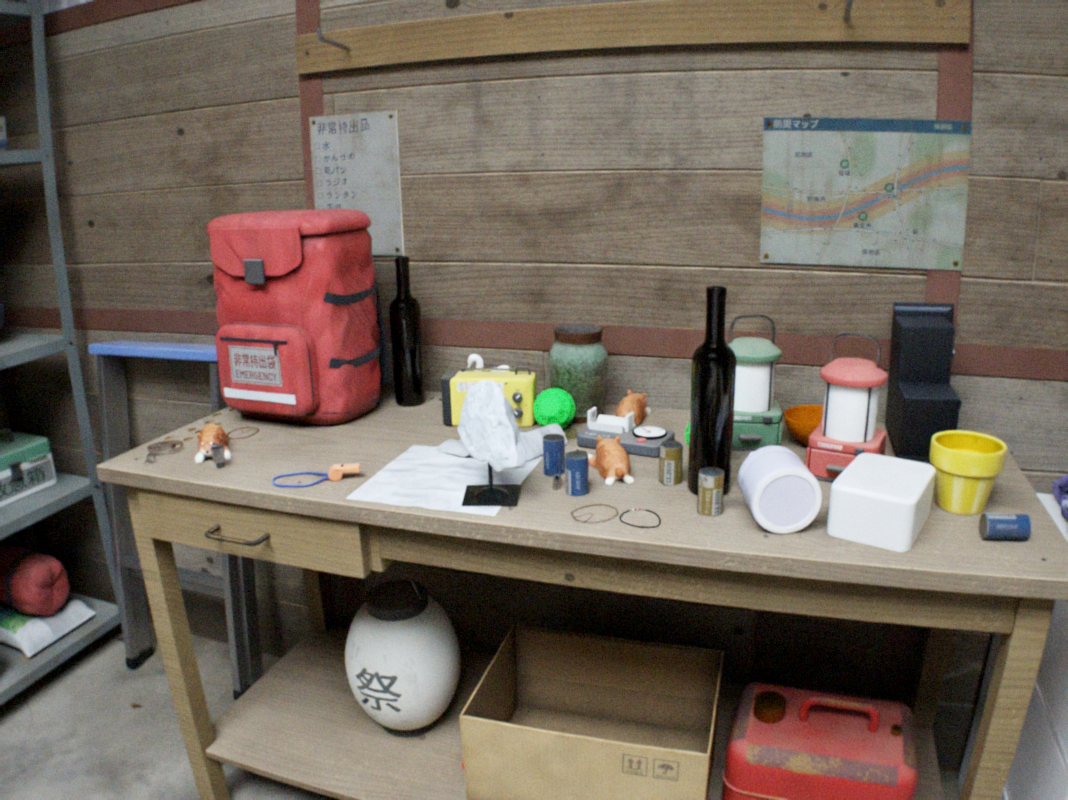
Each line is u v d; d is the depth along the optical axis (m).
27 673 1.775
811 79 1.312
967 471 0.992
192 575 1.851
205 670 1.998
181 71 1.684
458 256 1.599
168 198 1.784
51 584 1.923
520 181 1.519
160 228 1.814
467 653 1.800
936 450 1.027
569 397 1.406
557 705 1.583
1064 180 1.228
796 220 1.378
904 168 1.298
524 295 1.579
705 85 1.370
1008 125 1.231
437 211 1.587
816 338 1.425
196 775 1.470
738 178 1.395
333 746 1.482
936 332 1.228
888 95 1.280
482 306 1.613
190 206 1.770
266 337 1.384
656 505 1.097
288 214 1.383
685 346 1.505
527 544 1.044
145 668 1.992
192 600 2.119
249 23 1.602
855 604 0.964
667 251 1.469
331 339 1.399
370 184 1.610
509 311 1.598
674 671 1.483
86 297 1.950
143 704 1.842
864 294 1.381
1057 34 1.163
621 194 1.467
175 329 1.875
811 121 1.325
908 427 1.189
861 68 1.286
